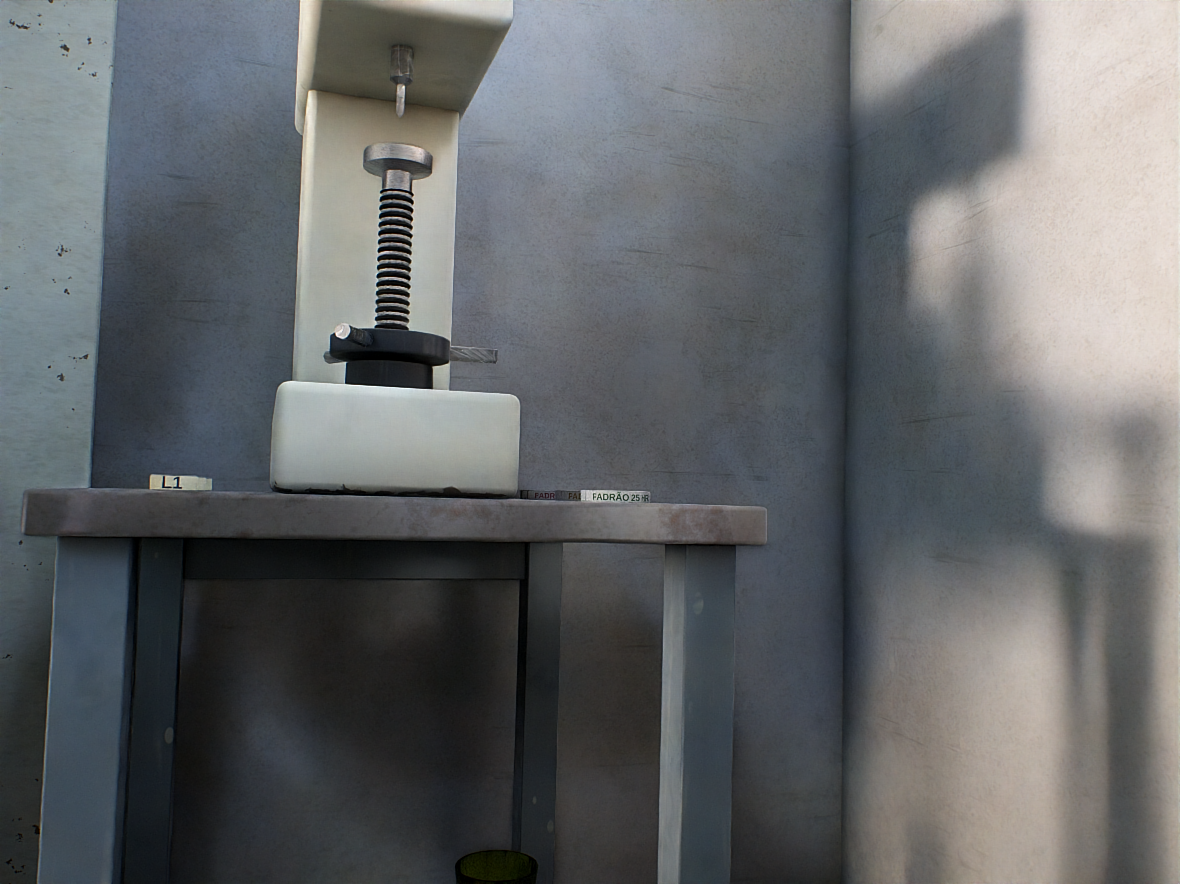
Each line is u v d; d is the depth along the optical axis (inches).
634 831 54.59
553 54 55.27
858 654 57.55
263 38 50.53
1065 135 44.15
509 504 28.33
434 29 35.48
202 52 49.60
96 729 25.47
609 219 55.82
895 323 55.54
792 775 57.68
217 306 49.25
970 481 49.08
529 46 54.86
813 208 59.88
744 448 57.72
